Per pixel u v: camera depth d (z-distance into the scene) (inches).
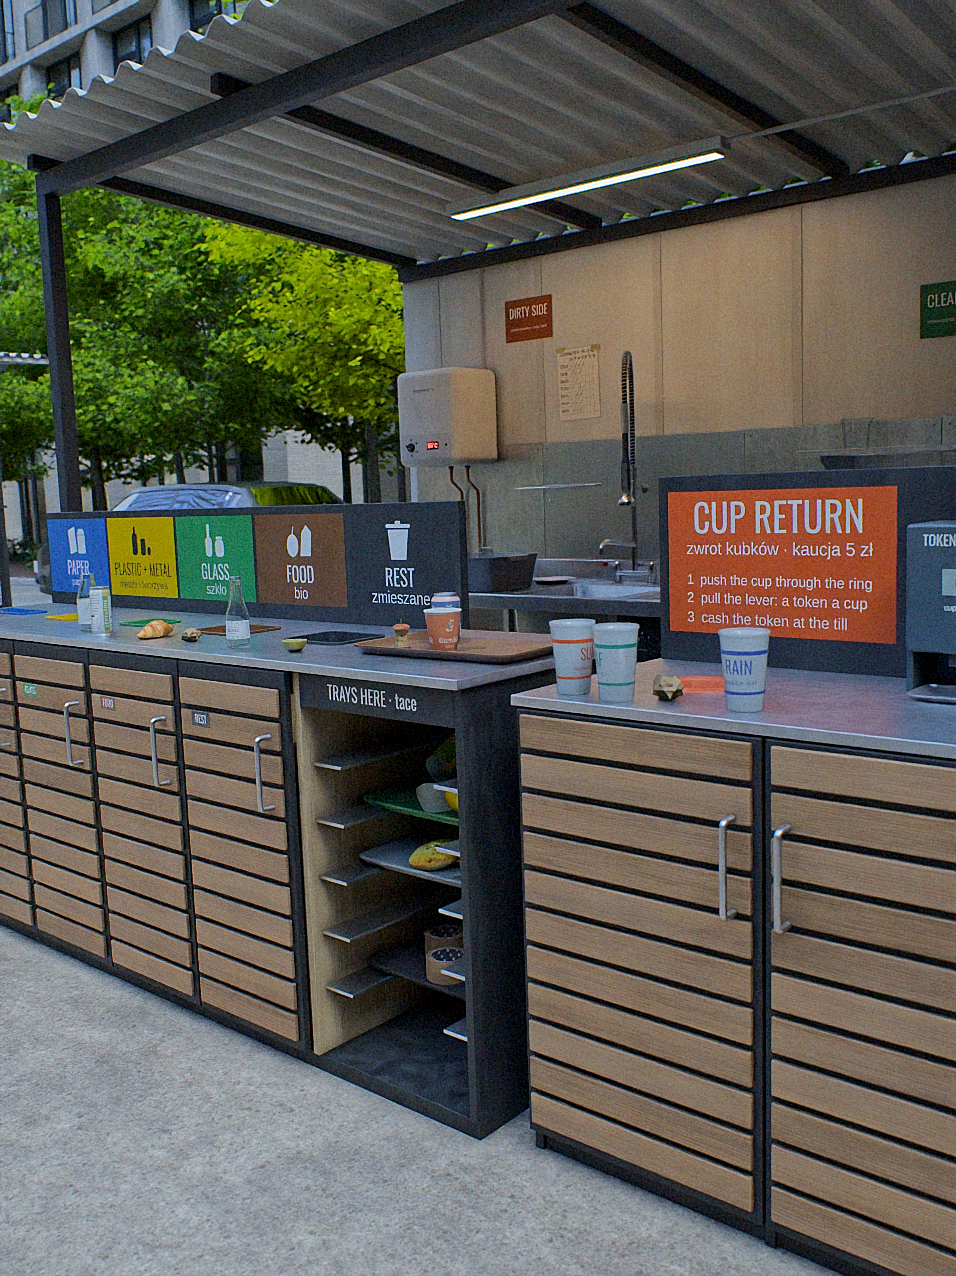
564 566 199.21
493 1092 92.47
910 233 155.44
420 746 105.96
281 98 126.70
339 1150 90.96
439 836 111.72
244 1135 93.56
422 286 213.78
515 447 203.75
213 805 107.48
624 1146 82.97
